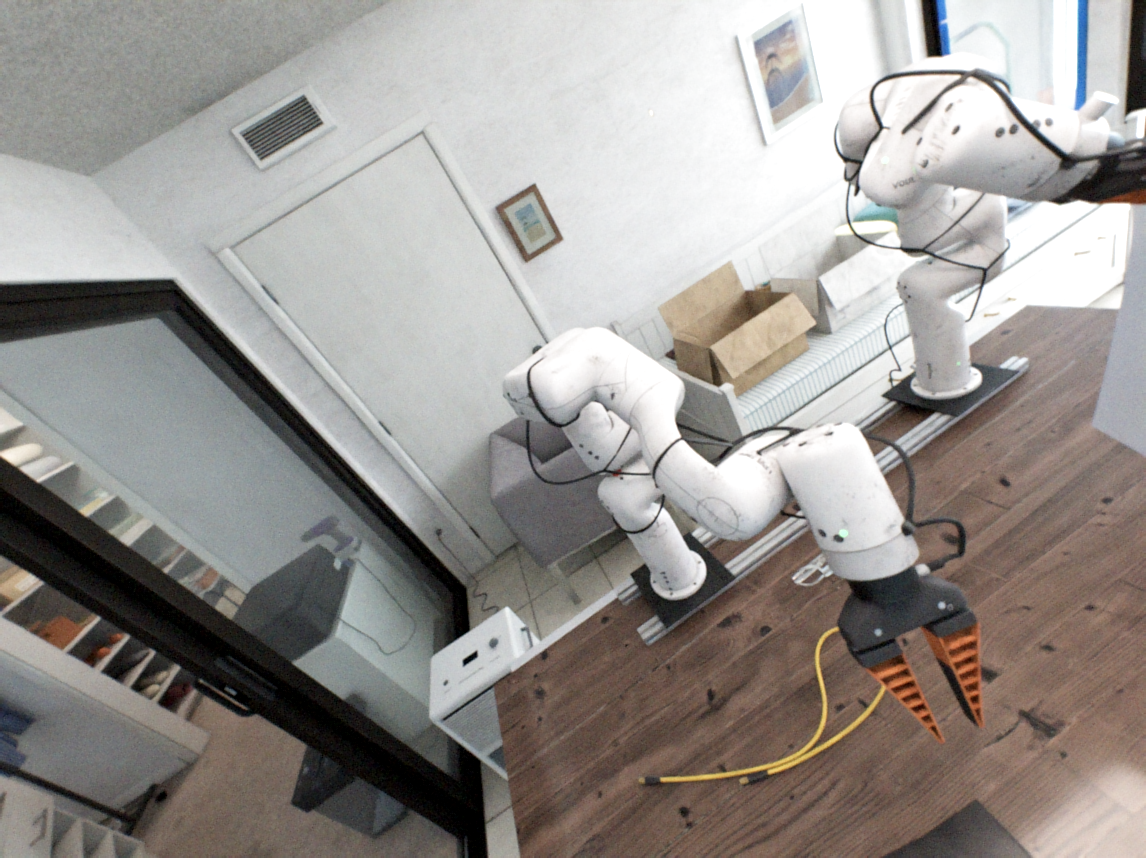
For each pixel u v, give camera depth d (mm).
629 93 2042
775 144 2311
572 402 546
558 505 1815
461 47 1816
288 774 2128
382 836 1642
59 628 2632
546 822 745
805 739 661
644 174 2181
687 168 2228
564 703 903
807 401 1747
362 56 1740
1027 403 922
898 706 638
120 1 1097
